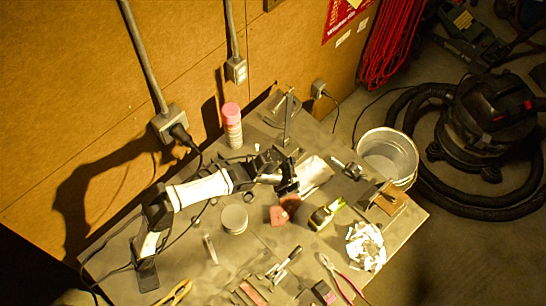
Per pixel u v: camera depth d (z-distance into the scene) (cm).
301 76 216.3
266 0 149.5
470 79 246.6
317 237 167.4
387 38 235.8
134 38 117.3
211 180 133.2
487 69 301.7
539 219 257.4
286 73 201.9
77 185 144.0
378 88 296.3
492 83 231.3
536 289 241.1
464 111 237.7
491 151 243.6
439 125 267.9
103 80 121.3
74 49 107.4
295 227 169.1
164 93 145.2
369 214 169.6
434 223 257.1
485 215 253.2
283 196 149.0
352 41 234.3
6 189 122.0
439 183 261.2
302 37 189.9
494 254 249.2
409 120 270.8
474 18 294.4
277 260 163.1
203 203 173.5
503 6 311.2
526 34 264.1
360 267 162.2
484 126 230.1
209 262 163.9
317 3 179.7
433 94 256.0
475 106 231.2
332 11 193.6
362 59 264.7
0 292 243.5
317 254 164.7
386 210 159.4
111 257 165.1
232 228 161.7
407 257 249.1
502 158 273.9
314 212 163.5
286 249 165.6
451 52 302.7
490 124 227.5
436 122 285.0
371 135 206.6
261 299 156.2
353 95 294.2
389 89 295.9
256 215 171.2
